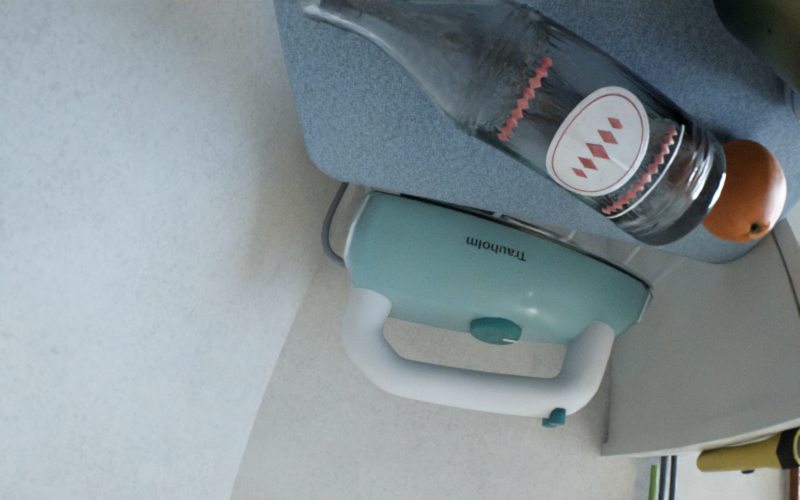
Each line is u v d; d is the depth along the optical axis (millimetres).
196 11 155
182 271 212
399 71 166
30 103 65
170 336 202
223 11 179
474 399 217
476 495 319
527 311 244
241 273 295
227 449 280
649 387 315
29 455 58
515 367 419
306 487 303
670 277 334
